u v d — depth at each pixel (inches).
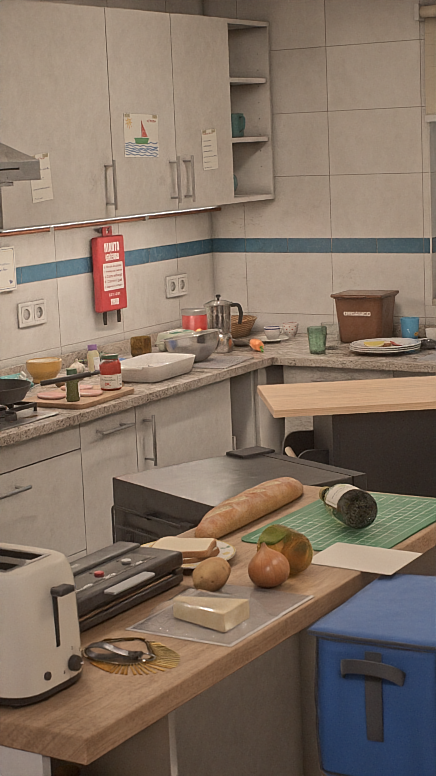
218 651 90.89
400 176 228.09
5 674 82.67
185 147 215.20
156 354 209.02
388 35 225.35
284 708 132.58
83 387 189.59
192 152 216.86
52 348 212.19
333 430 173.84
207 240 246.04
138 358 206.70
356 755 95.31
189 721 118.95
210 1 240.28
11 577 82.23
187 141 215.57
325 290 238.00
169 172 211.99
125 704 82.95
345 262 235.36
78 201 194.13
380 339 220.72
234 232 244.99
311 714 134.94
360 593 102.40
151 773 92.66
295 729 134.59
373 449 174.59
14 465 170.15
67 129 191.35
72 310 215.67
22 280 205.59
